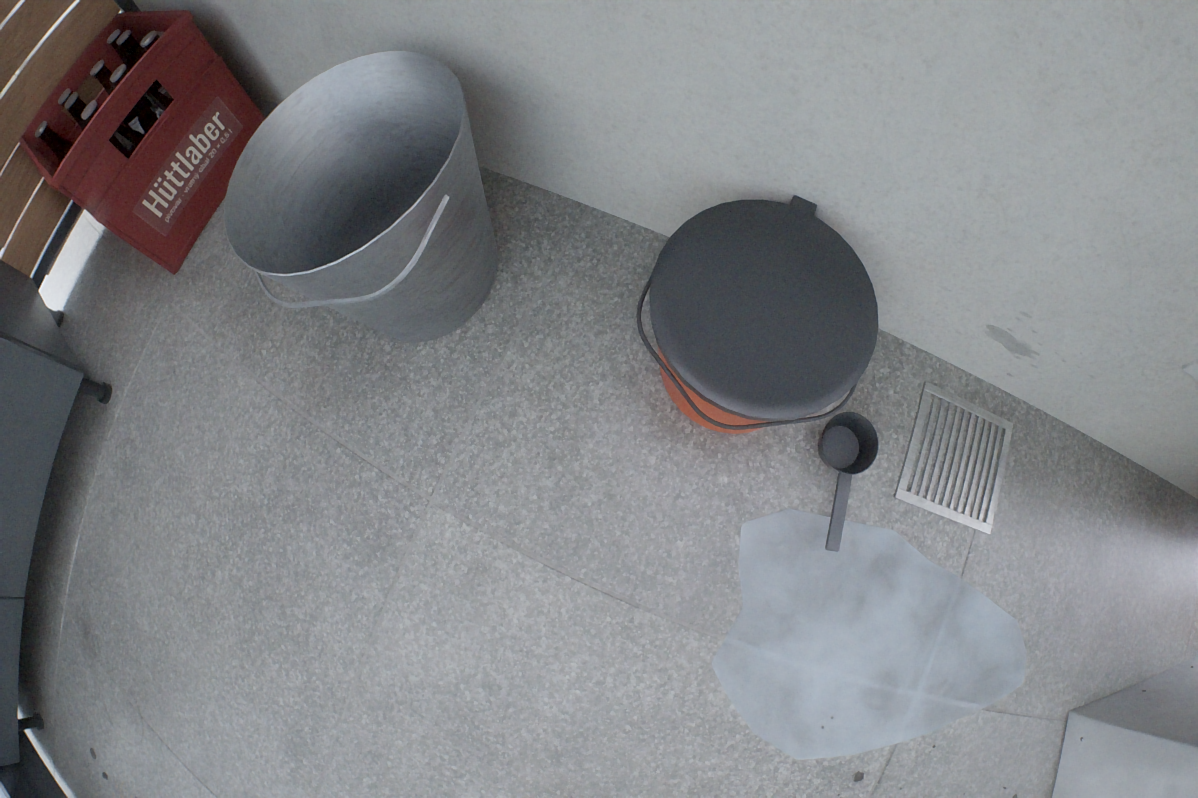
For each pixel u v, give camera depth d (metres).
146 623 0.372
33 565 0.340
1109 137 0.224
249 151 0.345
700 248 0.406
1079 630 0.459
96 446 0.439
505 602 0.454
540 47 0.383
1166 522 0.509
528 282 0.569
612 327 0.558
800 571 0.483
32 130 0.324
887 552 0.492
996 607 0.470
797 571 0.482
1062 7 0.177
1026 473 0.528
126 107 0.349
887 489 0.515
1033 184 0.293
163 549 0.414
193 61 0.422
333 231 0.490
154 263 0.546
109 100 0.317
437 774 0.378
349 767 0.364
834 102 0.324
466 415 0.514
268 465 0.473
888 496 0.513
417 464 0.493
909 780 0.399
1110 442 0.533
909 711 0.431
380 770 0.370
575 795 0.386
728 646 0.453
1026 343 0.458
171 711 0.335
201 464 0.460
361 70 0.391
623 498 0.498
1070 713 0.412
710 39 0.317
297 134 0.393
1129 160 0.227
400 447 0.497
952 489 0.518
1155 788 0.230
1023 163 0.284
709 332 0.383
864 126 0.331
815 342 0.386
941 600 0.475
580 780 0.393
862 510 0.507
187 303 0.529
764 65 0.320
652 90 0.388
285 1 0.399
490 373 0.531
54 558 0.359
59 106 0.363
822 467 0.520
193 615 0.393
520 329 0.550
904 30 0.246
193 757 0.318
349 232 0.518
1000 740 0.412
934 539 0.498
